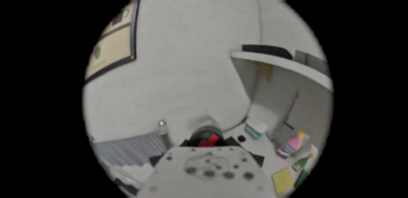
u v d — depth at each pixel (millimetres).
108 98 215
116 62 179
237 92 564
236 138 588
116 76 211
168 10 189
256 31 404
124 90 254
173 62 315
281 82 422
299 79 299
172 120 435
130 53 199
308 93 257
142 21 167
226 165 62
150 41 230
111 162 233
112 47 143
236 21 326
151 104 345
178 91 383
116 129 281
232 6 266
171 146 519
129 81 254
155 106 359
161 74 314
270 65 429
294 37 226
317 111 203
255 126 553
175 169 53
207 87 443
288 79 370
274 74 455
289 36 252
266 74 443
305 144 261
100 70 139
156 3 143
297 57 168
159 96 350
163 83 334
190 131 531
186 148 97
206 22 282
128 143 276
